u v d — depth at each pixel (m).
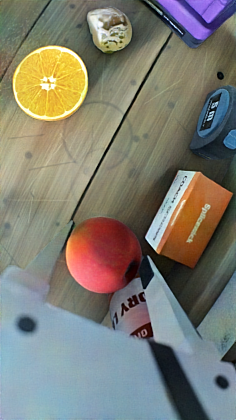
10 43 0.209
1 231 0.250
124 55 0.225
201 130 0.222
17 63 0.215
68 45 0.216
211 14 0.171
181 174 0.241
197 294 0.218
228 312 0.199
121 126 0.241
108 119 0.238
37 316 0.064
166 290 0.142
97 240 0.166
